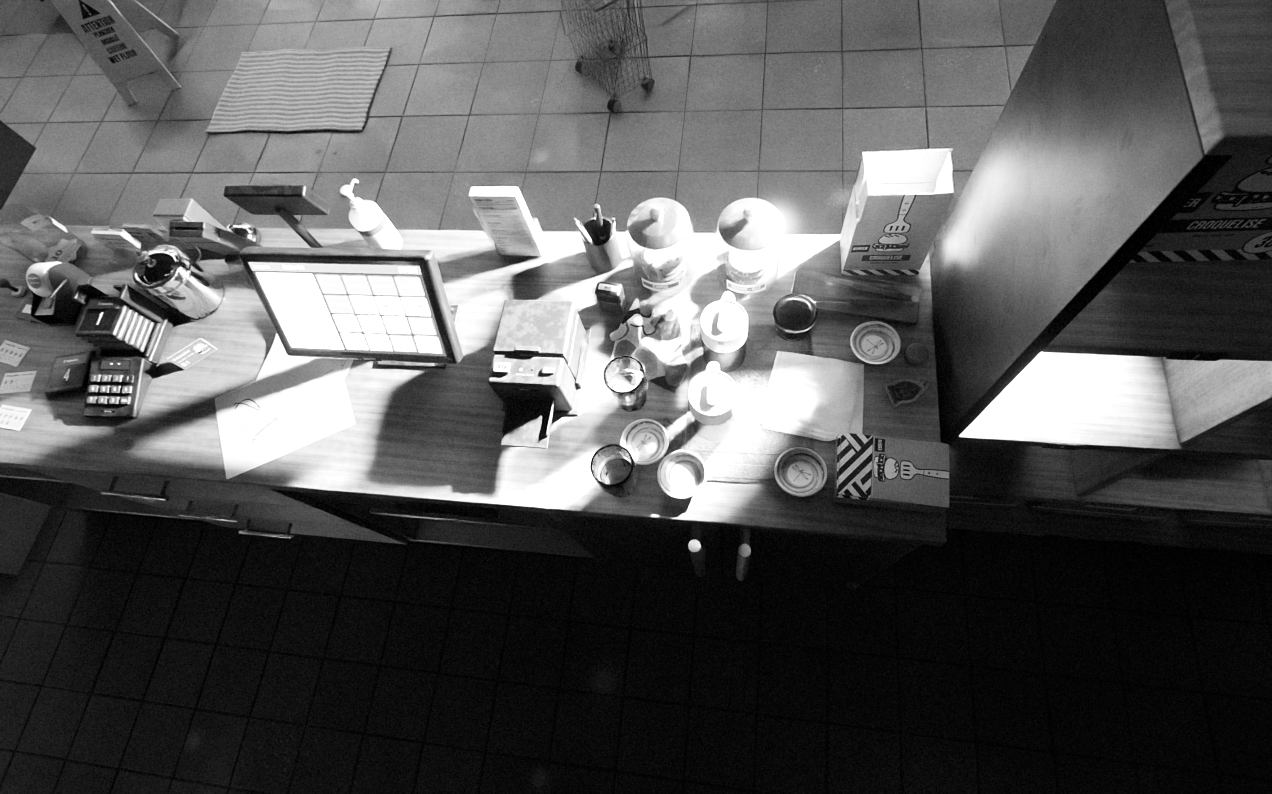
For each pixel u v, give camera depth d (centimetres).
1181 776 172.4
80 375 153.3
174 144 316.5
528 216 139.8
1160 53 65.9
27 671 224.9
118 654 223.0
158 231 164.7
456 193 281.4
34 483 225.2
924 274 136.4
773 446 126.4
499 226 141.7
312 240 149.6
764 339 135.3
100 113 332.6
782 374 131.3
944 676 188.3
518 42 312.2
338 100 312.3
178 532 237.5
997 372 103.5
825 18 292.2
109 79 321.7
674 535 144.8
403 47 321.6
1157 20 66.7
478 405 138.3
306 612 219.9
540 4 320.4
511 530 209.0
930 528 117.1
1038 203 92.1
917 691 187.7
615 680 199.3
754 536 135.9
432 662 208.4
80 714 216.8
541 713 198.5
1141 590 190.0
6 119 340.6
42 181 318.8
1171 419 123.7
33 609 233.4
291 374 147.3
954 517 194.8
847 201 254.0
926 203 116.3
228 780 202.9
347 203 287.5
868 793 180.0
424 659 209.1
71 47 356.9
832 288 137.6
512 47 311.4
